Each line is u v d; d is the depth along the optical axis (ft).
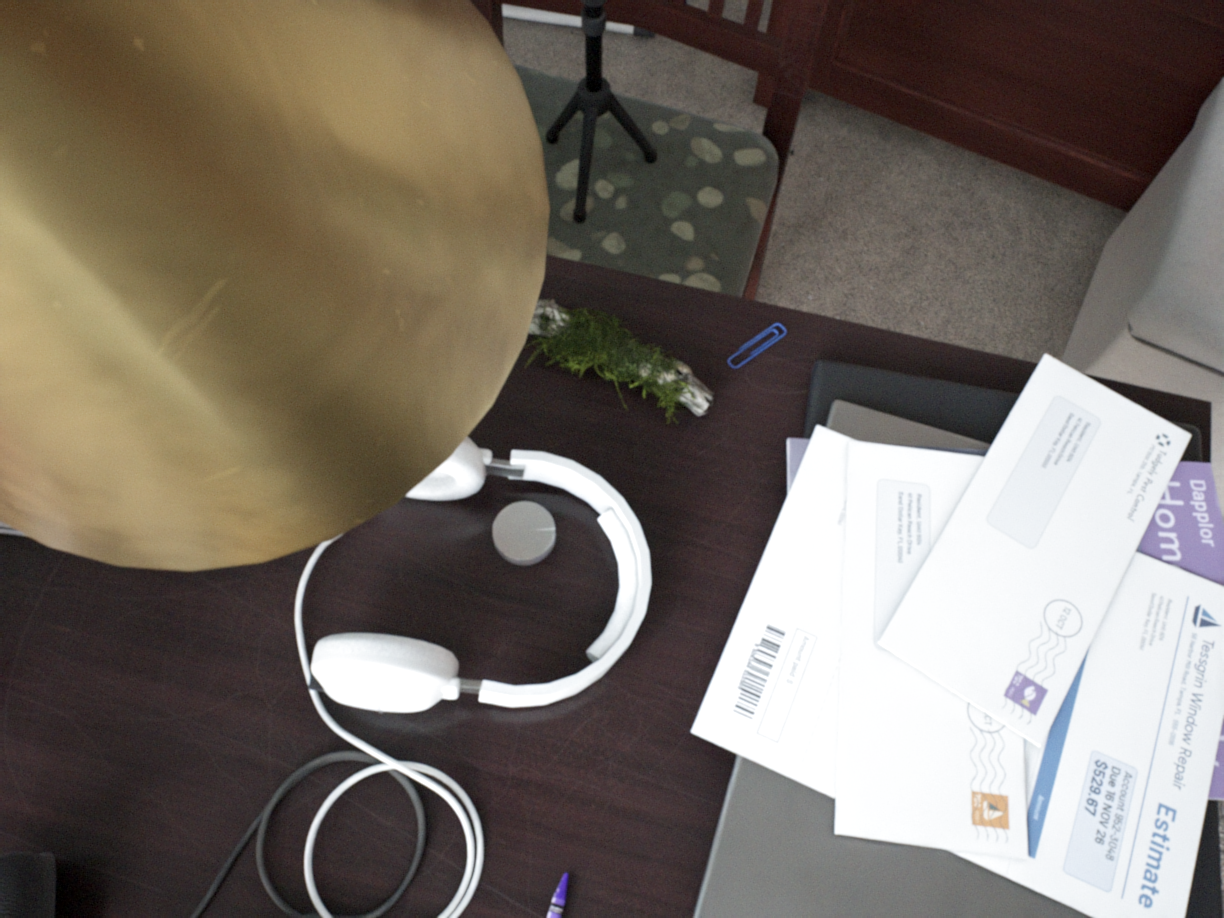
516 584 2.108
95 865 1.871
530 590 2.103
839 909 1.786
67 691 2.002
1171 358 3.860
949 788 1.847
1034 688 1.919
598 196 3.711
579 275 2.429
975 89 5.163
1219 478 4.314
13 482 0.618
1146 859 1.810
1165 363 3.897
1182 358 3.845
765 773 1.879
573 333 2.263
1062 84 4.905
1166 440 2.152
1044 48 4.792
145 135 0.435
